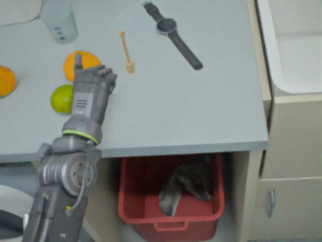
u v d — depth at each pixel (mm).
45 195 579
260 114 744
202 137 733
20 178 1019
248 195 981
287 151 907
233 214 1529
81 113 649
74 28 938
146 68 842
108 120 780
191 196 1630
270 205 1076
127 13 944
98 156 643
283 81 779
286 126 823
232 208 1574
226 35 865
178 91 798
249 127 732
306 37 1206
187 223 1265
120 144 746
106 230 1341
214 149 741
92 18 949
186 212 1596
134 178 1512
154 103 789
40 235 559
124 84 825
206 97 781
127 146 742
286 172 992
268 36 849
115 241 1457
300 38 1206
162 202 1595
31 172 991
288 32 1202
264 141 715
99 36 912
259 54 865
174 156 1741
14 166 953
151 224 1341
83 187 596
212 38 866
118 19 936
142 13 937
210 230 1407
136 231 1583
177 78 816
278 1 1118
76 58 698
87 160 603
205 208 1595
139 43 885
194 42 866
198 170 1651
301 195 1103
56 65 879
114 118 781
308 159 936
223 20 892
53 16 971
